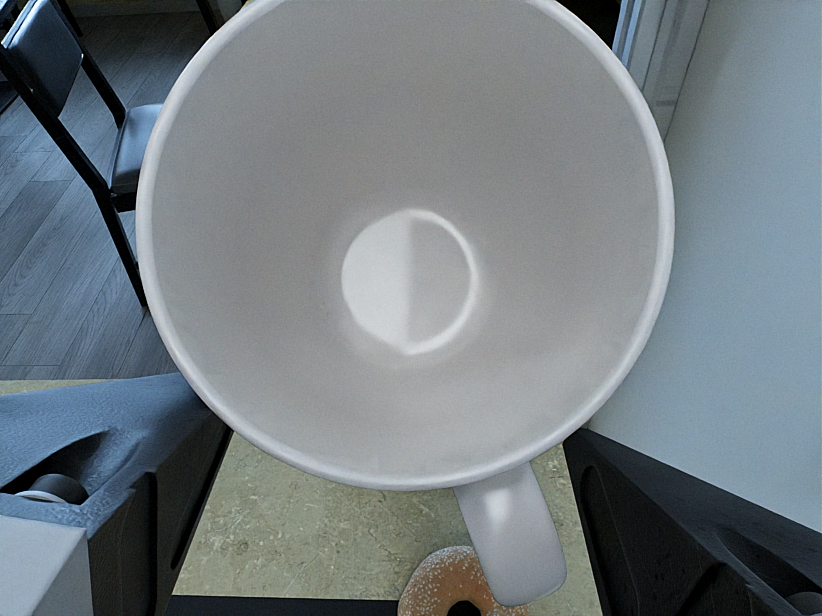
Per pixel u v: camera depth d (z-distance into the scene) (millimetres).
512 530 92
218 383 87
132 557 61
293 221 157
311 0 88
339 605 387
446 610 367
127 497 54
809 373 187
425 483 82
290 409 105
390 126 145
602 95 90
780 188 201
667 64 269
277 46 95
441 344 181
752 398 222
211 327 100
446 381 160
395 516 427
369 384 159
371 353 180
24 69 1275
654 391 323
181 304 91
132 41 3242
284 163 134
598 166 104
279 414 98
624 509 89
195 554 415
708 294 256
